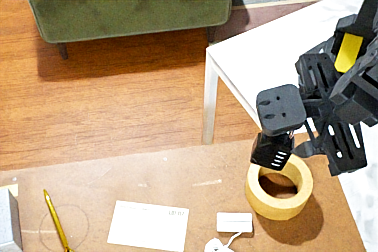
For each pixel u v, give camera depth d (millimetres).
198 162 859
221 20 2037
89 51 2192
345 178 940
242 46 1148
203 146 879
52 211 794
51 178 842
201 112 1988
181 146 1891
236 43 1154
